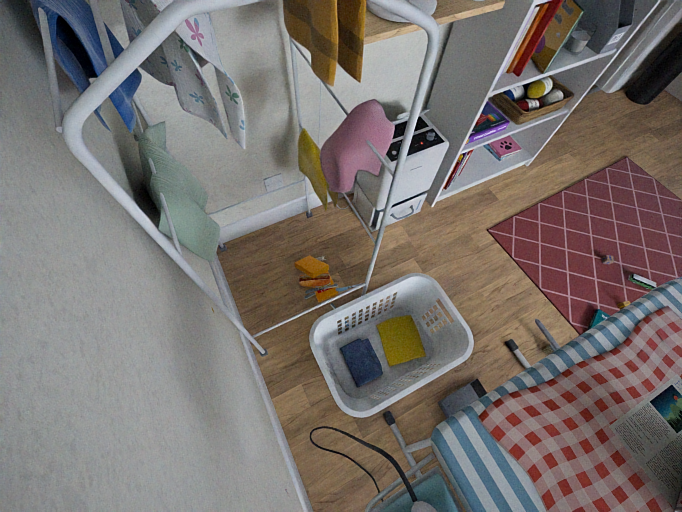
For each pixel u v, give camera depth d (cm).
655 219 180.0
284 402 131.1
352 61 71.1
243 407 85.2
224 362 85.9
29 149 37.3
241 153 124.5
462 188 178.4
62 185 41.3
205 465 47.3
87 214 44.7
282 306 150.1
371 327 146.4
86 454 26.2
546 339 146.7
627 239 173.1
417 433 127.4
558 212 180.2
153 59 52.4
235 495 53.7
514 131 153.6
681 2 183.3
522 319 150.8
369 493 117.8
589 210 181.6
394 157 126.2
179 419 45.4
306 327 145.9
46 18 40.7
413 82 135.9
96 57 48.0
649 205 184.6
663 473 48.6
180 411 46.8
